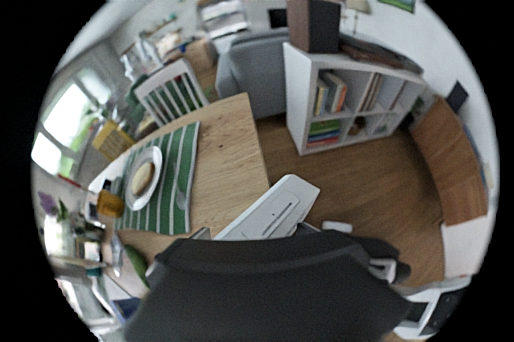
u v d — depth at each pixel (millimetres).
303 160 1073
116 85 1313
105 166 1269
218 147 295
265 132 1235
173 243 52
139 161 312
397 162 923
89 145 896
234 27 1781
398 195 814
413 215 705
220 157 283
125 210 271
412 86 493
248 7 1342
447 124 313
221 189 254
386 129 1035
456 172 295
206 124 334
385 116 809
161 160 282
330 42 358
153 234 234
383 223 767
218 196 249
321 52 415
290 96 837
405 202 773
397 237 686
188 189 261
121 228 247
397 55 317
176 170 284
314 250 50
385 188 866
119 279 176
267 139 1200
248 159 271
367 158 994
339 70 663
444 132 371
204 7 1083
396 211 771
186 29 1447
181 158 300
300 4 221
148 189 275
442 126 377
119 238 238
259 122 1297
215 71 2071
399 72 363
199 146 306
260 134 1234
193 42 1546
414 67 316
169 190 269
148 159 316
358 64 385
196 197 255
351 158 1018
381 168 936
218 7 1189
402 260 586
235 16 1513
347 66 403
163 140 342
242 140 292
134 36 854
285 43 520
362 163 985
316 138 975
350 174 968
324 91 574
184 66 436
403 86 465
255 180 251
